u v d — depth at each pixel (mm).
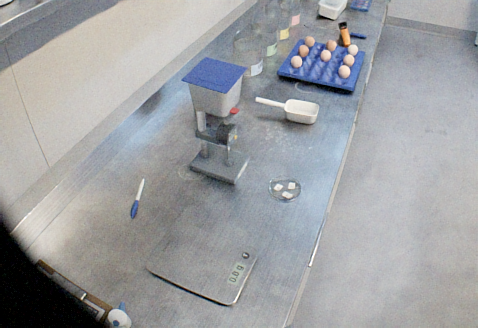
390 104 2870
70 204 729
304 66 1515
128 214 761
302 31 1850
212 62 1268
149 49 1180
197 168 942
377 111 2774
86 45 875
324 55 1554
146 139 1031
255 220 830
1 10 451
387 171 2193
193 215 809
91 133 898
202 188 899
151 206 805
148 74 1191
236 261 691
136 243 688
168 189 871
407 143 2453
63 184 718
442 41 4002
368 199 1970
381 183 2094
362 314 1276
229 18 1713
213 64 1253
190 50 1409
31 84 685
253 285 652
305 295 1360
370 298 1361
